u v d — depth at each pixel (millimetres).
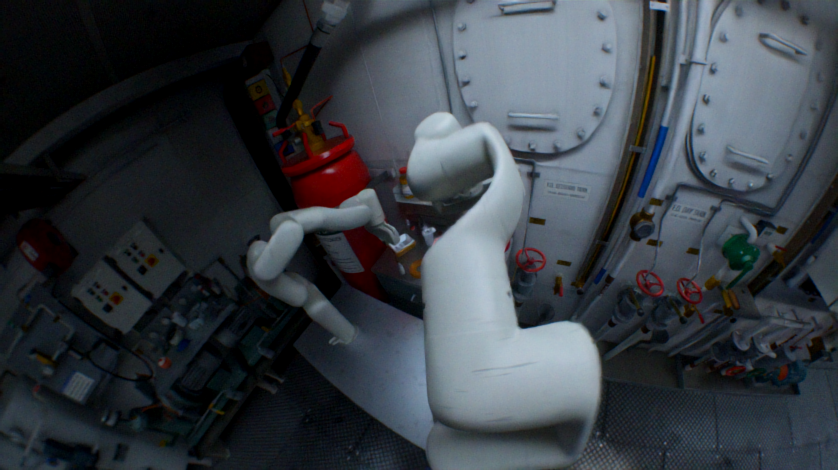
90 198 405
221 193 1245
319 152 767
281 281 572
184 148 914
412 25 530
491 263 167
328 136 1095
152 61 363
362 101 844
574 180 656
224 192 1266
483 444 144
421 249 1051
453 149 238
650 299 742
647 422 628
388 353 803
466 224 178
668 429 525
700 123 271
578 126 511
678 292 531
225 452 836
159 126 705
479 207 179
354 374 748
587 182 631
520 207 201
